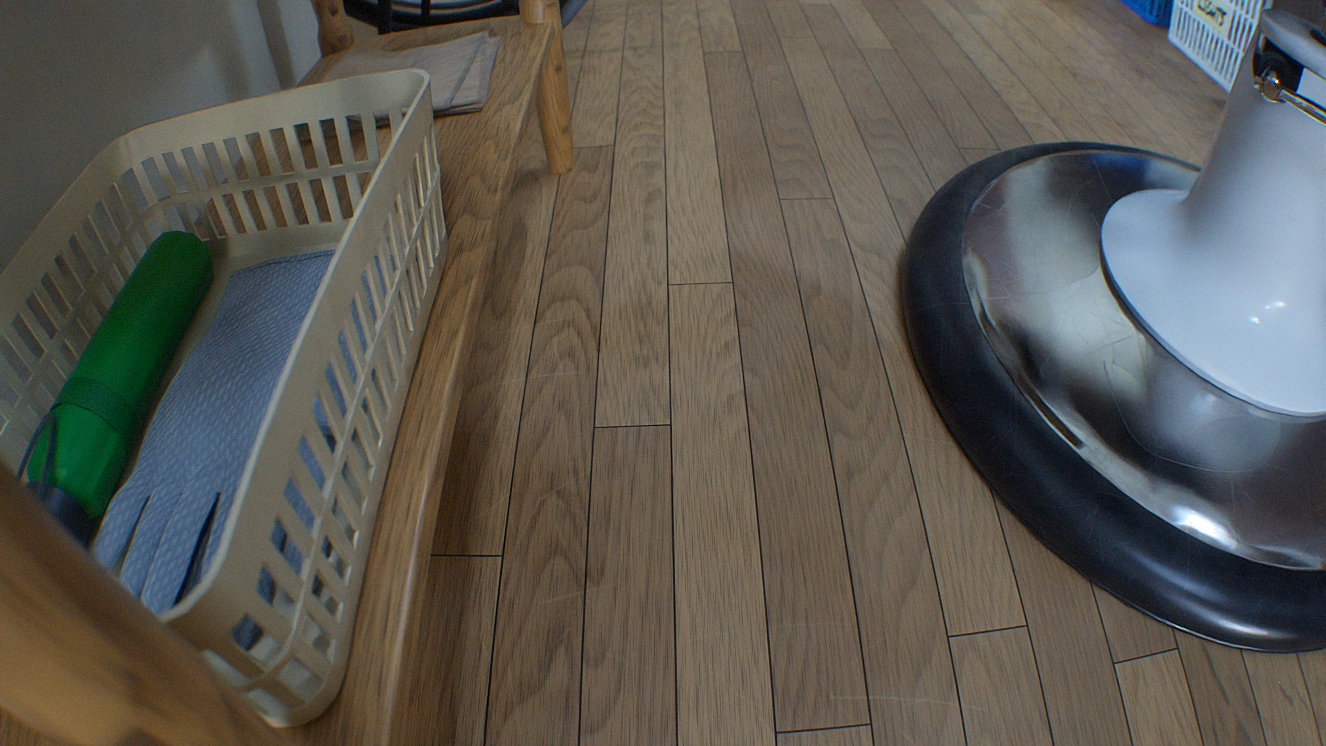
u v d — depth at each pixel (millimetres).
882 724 418
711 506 534
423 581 311
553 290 699
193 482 300
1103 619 447
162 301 367
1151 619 440
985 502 521
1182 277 525
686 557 508
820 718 425
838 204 772
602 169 836
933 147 850
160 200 419
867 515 521
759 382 611
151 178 496
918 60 1026
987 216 663
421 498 325
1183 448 462
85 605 106
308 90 384
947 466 545
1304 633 379
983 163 753
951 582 480
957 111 915
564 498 544
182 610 167
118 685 111
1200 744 371
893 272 695
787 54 1038
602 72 1017
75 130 395
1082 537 458
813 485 541
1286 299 463
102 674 107
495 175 500
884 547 503
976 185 715
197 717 134
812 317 658
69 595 102
